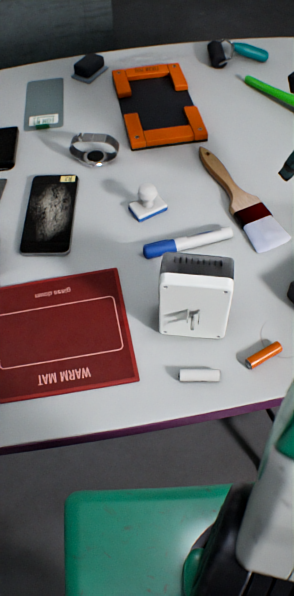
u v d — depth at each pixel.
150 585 0.507
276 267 0.806
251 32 2.479
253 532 0.347
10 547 1.384
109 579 0.511
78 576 0.514
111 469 1.490
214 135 0.944
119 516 0.544
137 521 0.541
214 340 0.751
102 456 1.509
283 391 0.712
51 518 1.425
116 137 0.947
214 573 0.370
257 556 0.354
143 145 0.919
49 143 0.946
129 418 0.702
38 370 0.732
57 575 1.346
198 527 0.536
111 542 0.531
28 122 0.977
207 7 2.607
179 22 2.529
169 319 0.722
